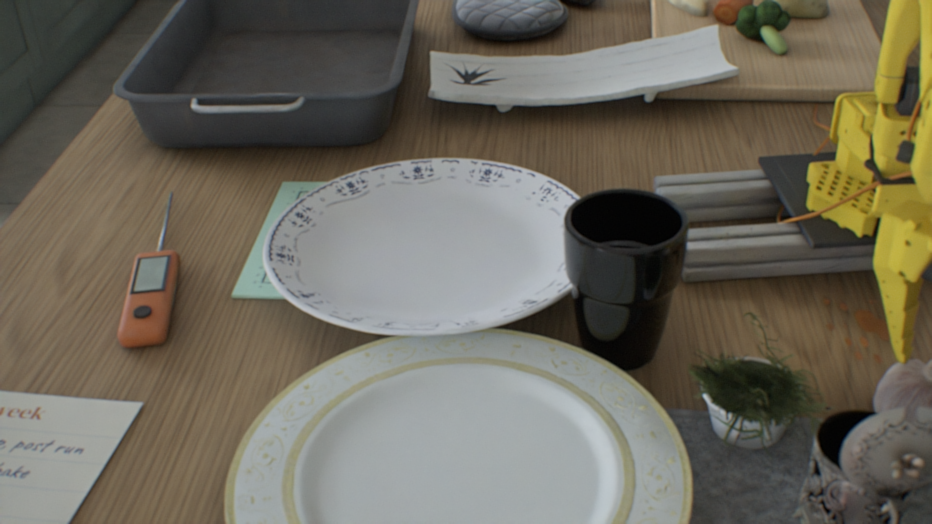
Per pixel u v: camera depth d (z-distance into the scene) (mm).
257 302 802
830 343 736
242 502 603
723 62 1047
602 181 937
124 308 777
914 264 597
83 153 1019
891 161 728
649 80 1053
